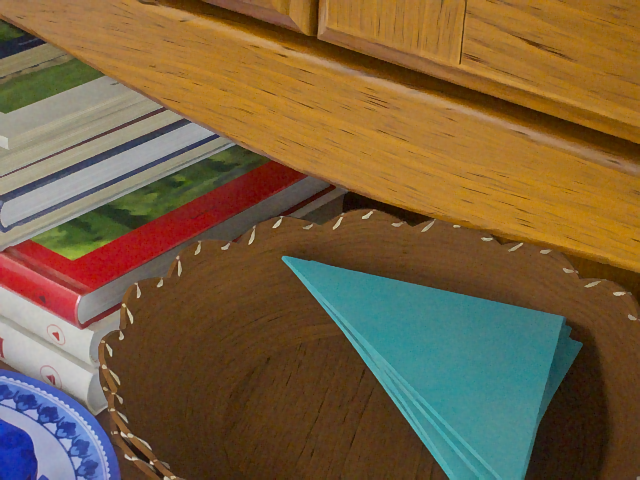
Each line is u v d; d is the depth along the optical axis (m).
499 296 0.739
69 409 0.716
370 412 0.674
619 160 0.380
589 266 0.872
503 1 0.379
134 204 0.800
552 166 0.394
